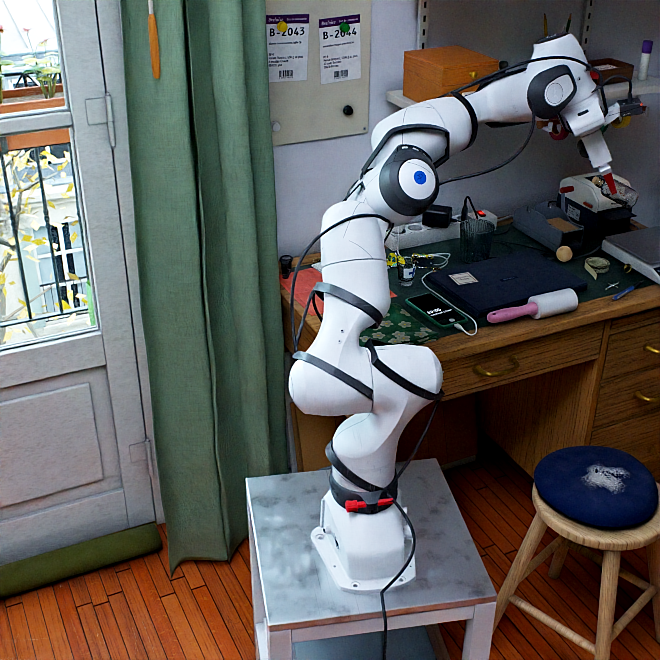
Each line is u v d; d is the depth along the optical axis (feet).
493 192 8.320
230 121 5.989
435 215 7.758
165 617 7.449
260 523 5.634
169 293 6.523
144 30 5.657
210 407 7.043
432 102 5.312
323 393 4.825
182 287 6.473
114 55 6.336
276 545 5.466
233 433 7.448
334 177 7.529
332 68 7.055
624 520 6.142
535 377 8.001
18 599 7.609
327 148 7.379
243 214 6.316
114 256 7.028
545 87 5.565
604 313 6.844
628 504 6.206
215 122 6.227
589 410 7.404
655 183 9.162
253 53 5.996
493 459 9.266
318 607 5.044
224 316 6.942
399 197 4.911
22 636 7.269
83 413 7.562
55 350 7.175
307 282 7.216
